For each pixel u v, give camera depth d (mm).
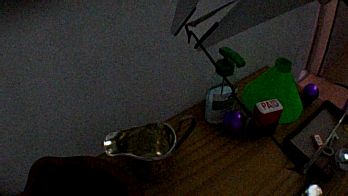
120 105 363
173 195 322
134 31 308
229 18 135
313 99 453
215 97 388
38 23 219
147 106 403
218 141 401
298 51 724
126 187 154
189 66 415
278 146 128
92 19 261
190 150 388
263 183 327
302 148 365
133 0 281
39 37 228
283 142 379
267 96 432
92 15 258
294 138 386
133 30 306
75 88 296
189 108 471
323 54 1782
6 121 246
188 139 408
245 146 389
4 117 241
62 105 295
